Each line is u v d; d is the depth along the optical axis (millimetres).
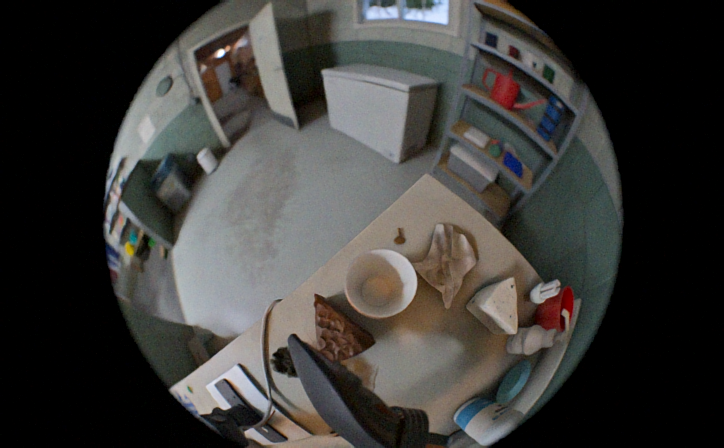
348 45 1410
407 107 1105
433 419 123
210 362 161
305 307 261
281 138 2053
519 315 215
